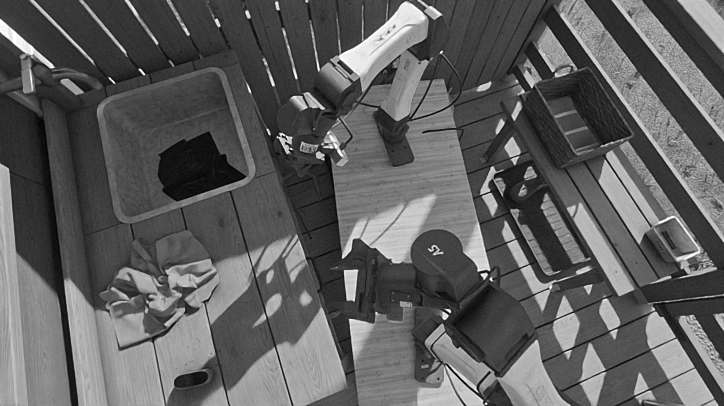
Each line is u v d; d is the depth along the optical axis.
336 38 1.413
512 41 1.867
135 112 1.189
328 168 1.984
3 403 0.500
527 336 0.412
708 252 1.400
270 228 0.995
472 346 0.396
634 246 1.412
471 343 0.398
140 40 1.127
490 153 1.951
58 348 0.833
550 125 1.462
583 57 1.634
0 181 0.608
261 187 1.034
